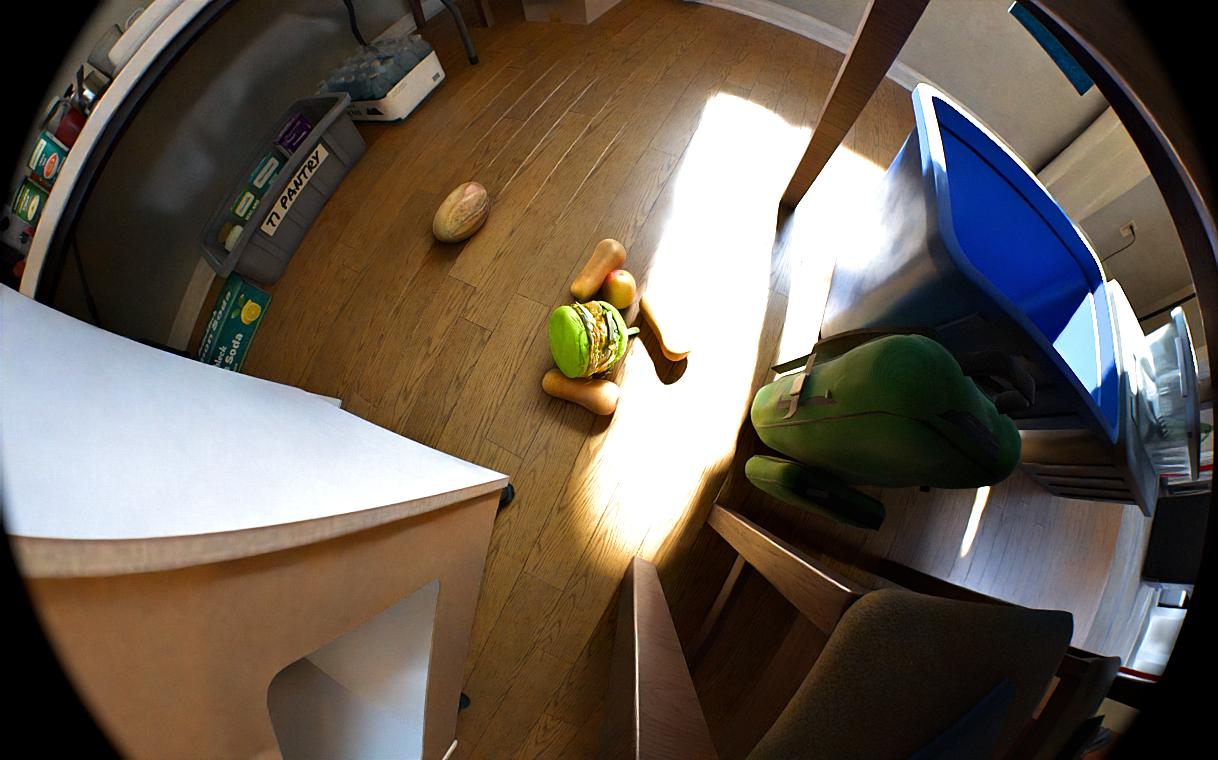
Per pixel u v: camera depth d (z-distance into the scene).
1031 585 0.432
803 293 0.650
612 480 0.592
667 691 0.197
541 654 0.522
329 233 0.746
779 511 0.565
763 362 0.624
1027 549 0.467
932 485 0.292
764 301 0.649
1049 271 0.352
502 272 0.684
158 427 0.103
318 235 0.749
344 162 0.749
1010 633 0.107
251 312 0.655
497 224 0.711
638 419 0.612
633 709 0.167
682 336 0.581
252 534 0.099
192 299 0.702
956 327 0.319
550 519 0.581
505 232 0.705
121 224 0.298
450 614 0.360
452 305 0.674
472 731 0.472
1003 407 0.211
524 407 0.625
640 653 0.246
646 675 0.213
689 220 0.693
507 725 0.479
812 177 0.579
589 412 0.618
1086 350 0.267
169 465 0.086
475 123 0.795
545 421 0.618
